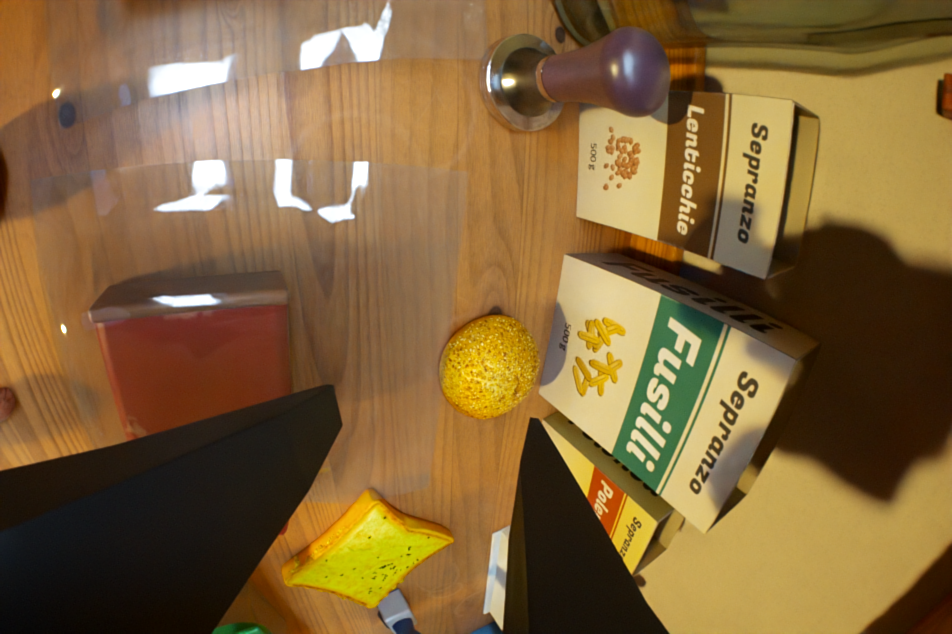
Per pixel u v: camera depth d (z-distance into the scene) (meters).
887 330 0.143
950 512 0.102
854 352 0.165
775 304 0.212
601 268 0.248
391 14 0.161
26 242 0.130
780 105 0.118
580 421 0.285
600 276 0.248
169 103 0.139
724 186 0.160
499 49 0.181
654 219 0.207
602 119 0.215
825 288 0.177
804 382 0.177
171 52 0.128
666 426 0.215
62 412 0.168
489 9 0.177
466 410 0.264
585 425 0.280
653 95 0.134
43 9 0.088
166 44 0.125
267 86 0.155
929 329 0.117
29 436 0.161
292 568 0.280
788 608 0.209
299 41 0.151
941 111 0.080
